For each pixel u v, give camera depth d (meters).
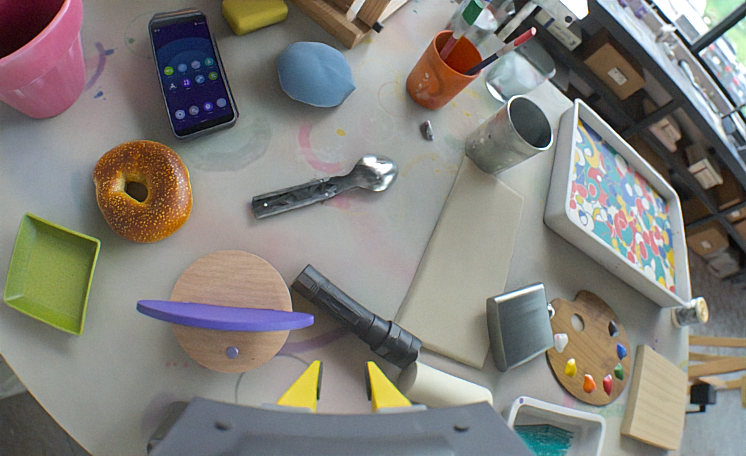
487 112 0.548
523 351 0.285
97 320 0.132
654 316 0.439
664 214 0.608
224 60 0.347
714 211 1.738
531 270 0.390
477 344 0.288
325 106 0.374
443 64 0.408
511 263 0.382
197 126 0.269
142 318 0.158
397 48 0.527
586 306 0.386
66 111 0.203
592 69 1.791
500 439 0.070
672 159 1.742
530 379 0.283
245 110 0.327
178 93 0.269
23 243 0.114
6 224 0.114
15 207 0.127
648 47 1.516
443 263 0.335
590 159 0.573
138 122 0.249
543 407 0.240
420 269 0.318
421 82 0.449
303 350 0.214
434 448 0.055
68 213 0.163
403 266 0.314
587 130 0.633
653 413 0.281
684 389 0.331
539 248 0.421
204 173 0.264
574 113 0.595
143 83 0.272
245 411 0.069
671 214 0.620
